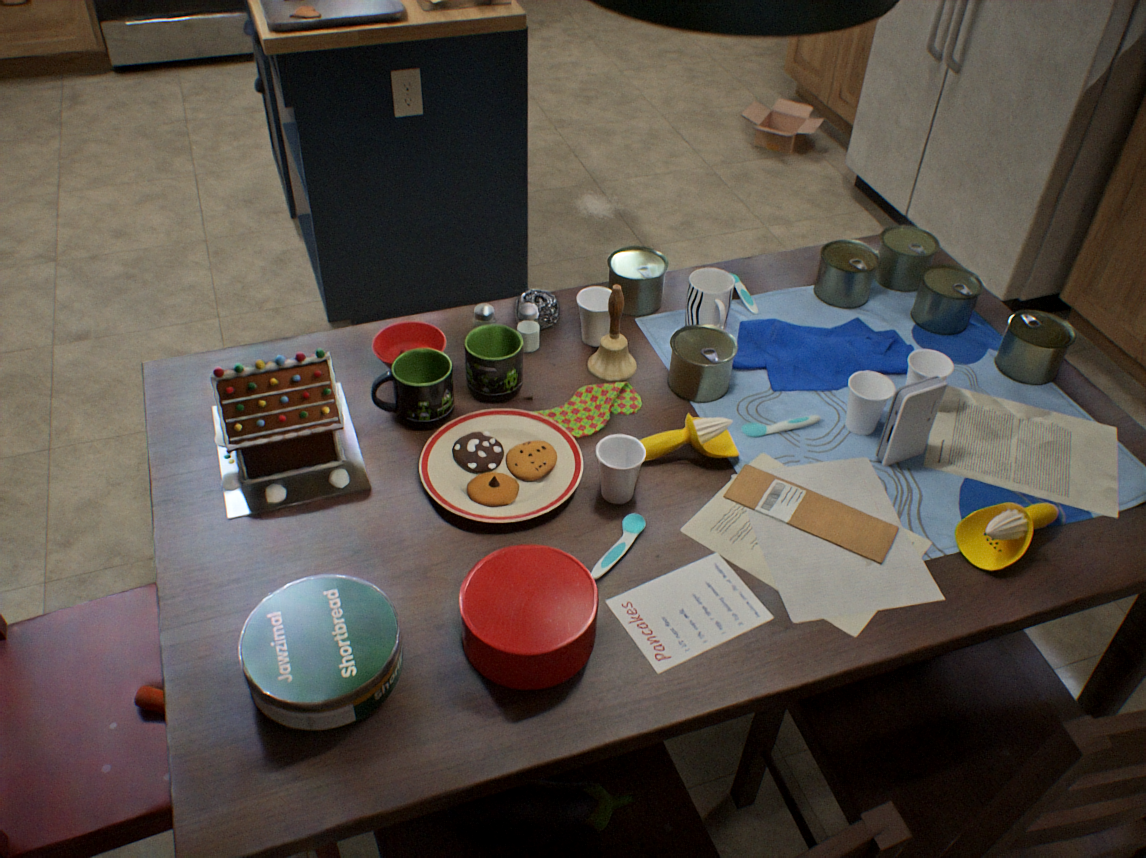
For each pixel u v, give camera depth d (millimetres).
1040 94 2719
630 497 1462
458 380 1654
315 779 1129
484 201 2752
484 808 1314
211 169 3677
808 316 1819
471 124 2593
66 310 3015
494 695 1217
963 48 2959
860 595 1347
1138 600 1606
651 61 4538
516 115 2619
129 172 3641
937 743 1521
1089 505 1486
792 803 1706
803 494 1477
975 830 1163
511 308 1808
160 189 3559
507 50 2498
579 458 1496
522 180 2750
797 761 1995
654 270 1775
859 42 3686
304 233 3146
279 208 3490
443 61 2461
